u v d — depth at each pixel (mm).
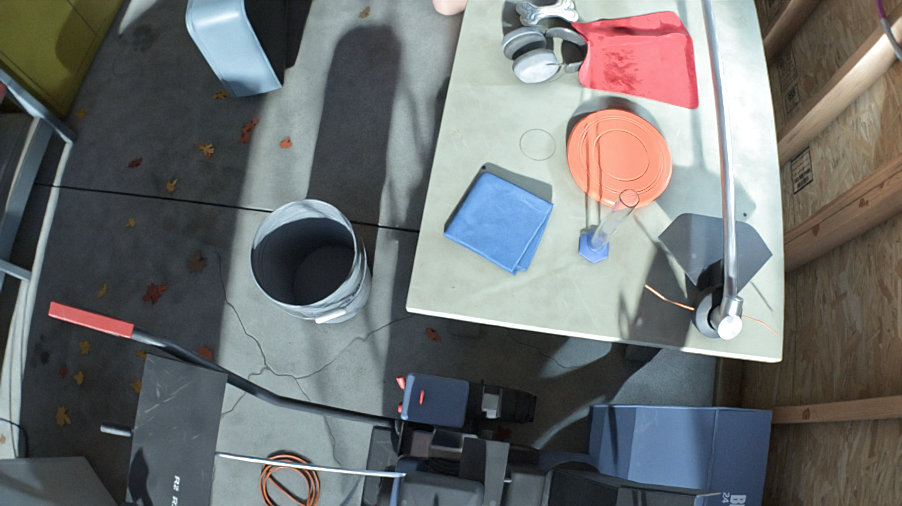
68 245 1839
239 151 1917
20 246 1844
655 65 1143
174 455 820
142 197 1882
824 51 1262
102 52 2088
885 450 860
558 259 1032
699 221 996
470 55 1151
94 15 1981
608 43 1146
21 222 1873
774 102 1604
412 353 1727
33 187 1914
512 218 1041
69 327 1754
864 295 1046
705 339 988
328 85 1982
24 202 1724
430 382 1121
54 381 1700
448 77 1981
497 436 1656
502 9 1186
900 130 928
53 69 1821
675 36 1151
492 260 1020
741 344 984
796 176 1441
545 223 1041
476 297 1015
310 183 1878
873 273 1019
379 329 1747
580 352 1721
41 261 1825
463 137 1098
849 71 1025
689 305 1006
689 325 996
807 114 1244
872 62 962
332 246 1810
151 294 1782
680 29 1173
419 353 1727
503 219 1041
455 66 1144
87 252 1830
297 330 1749
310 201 1480
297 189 1874
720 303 990
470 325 1651
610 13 1185
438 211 1058
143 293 1784
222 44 1576
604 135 1076
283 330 1749
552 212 1055
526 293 1016
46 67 1772
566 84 1130
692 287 1014
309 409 1150
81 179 1913
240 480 1623
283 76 1931
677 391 1682
